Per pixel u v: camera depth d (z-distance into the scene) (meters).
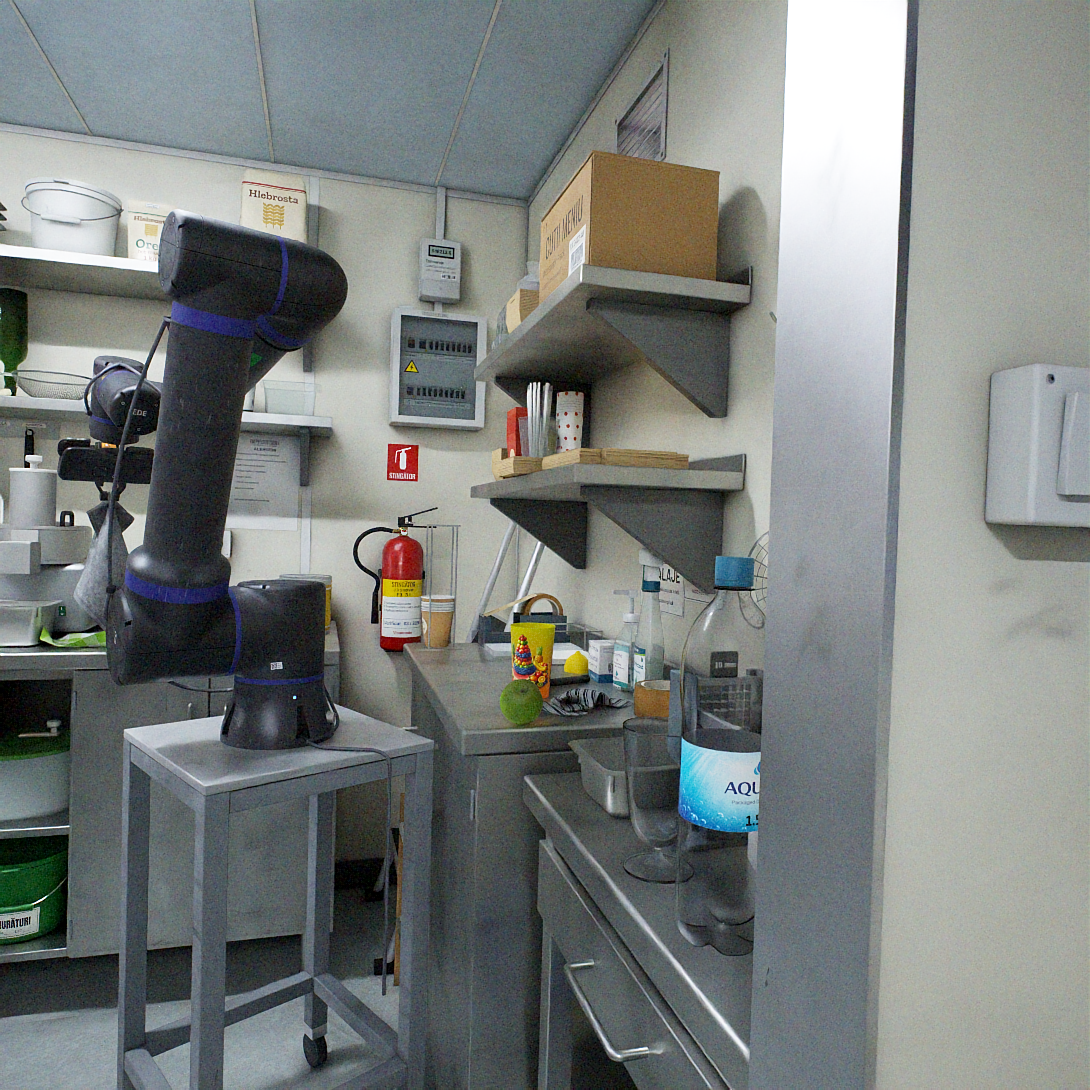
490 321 2.670
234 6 1.716
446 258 2.569
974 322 0.414
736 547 1.297
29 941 1.897
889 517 0.399
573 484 1.246
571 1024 1.134
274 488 2.495
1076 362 0.434
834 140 0.446
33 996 1.960
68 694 2.341
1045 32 0.422
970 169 0.411
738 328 1.308
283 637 1.387
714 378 1.326
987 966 0.429
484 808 1.171
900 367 0.398
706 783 0.673
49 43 1.872
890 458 0.398
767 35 1.243
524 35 1.786
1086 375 0.398
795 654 0.470
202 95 2.082
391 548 2.478
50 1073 1.693
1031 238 0.423
